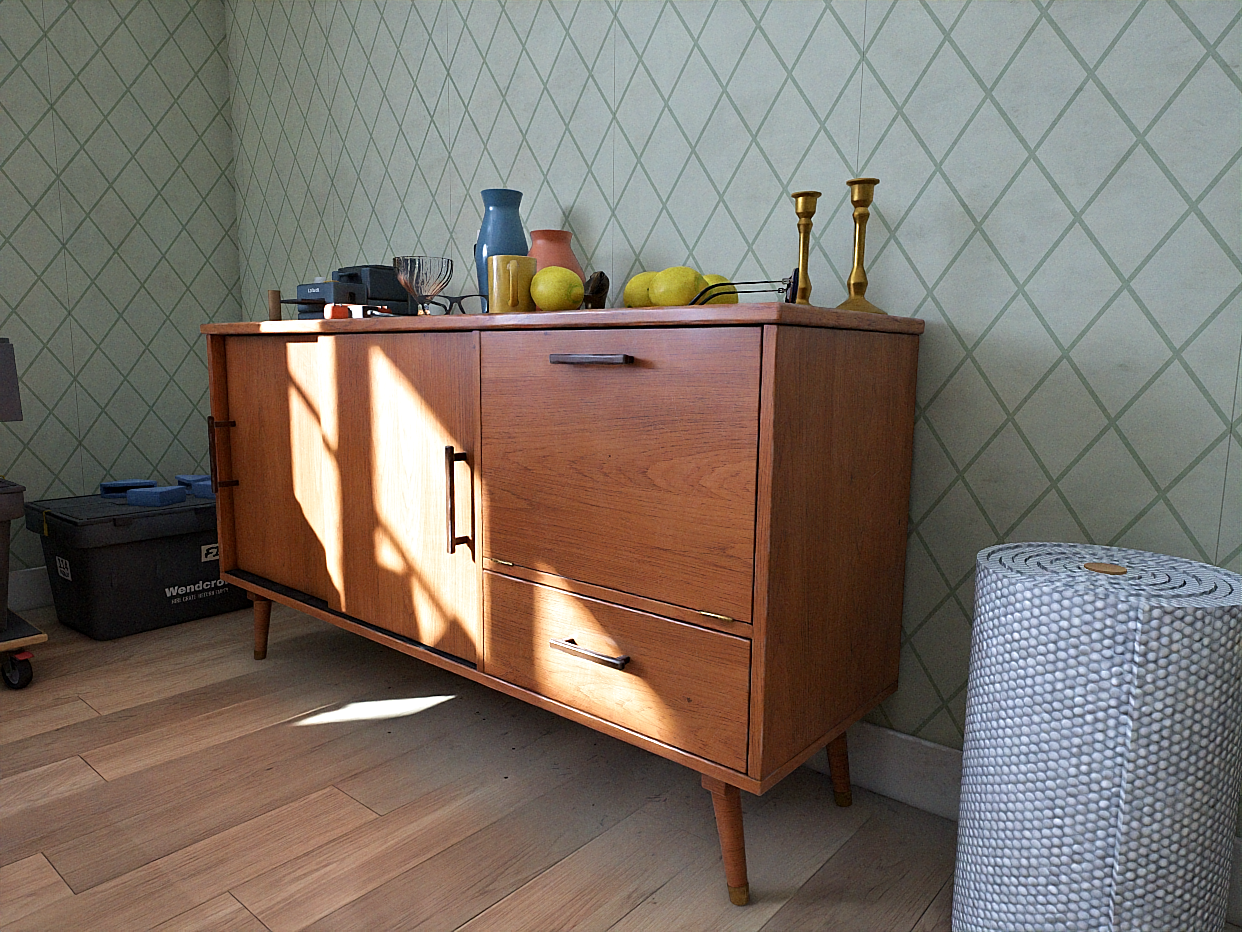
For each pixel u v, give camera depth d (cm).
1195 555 110.1
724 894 114.7
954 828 131.8
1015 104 118.7
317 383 166.7
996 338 123.4
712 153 152.0
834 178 137.3
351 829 129.5
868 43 131.5
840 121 135.7
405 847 124.9
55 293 235.4
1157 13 107.1
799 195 129.3
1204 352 107.3
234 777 145.1
